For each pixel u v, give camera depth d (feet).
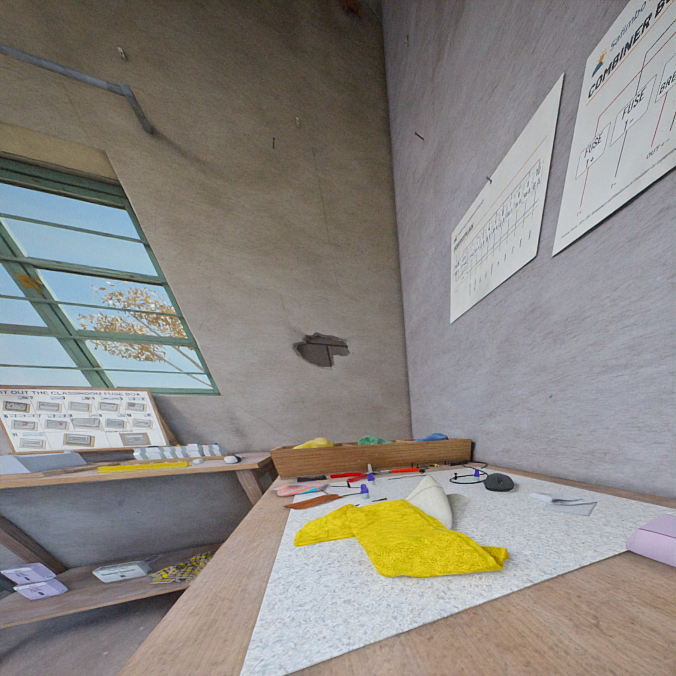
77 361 3.098
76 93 2.120
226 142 2.516
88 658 2.763
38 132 2.142
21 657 2.806
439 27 1.954
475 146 1.948
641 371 1.391
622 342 1.436
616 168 1.250
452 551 0.726
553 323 1.772
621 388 1.502
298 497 1.667
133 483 3.596
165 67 2.212
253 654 0.492
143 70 2.181
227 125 2.471
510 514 1.216
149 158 2.396
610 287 1.418
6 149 2.260
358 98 2.698
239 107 2.448
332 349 3.772
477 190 2.040
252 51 2.332
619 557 0.813
